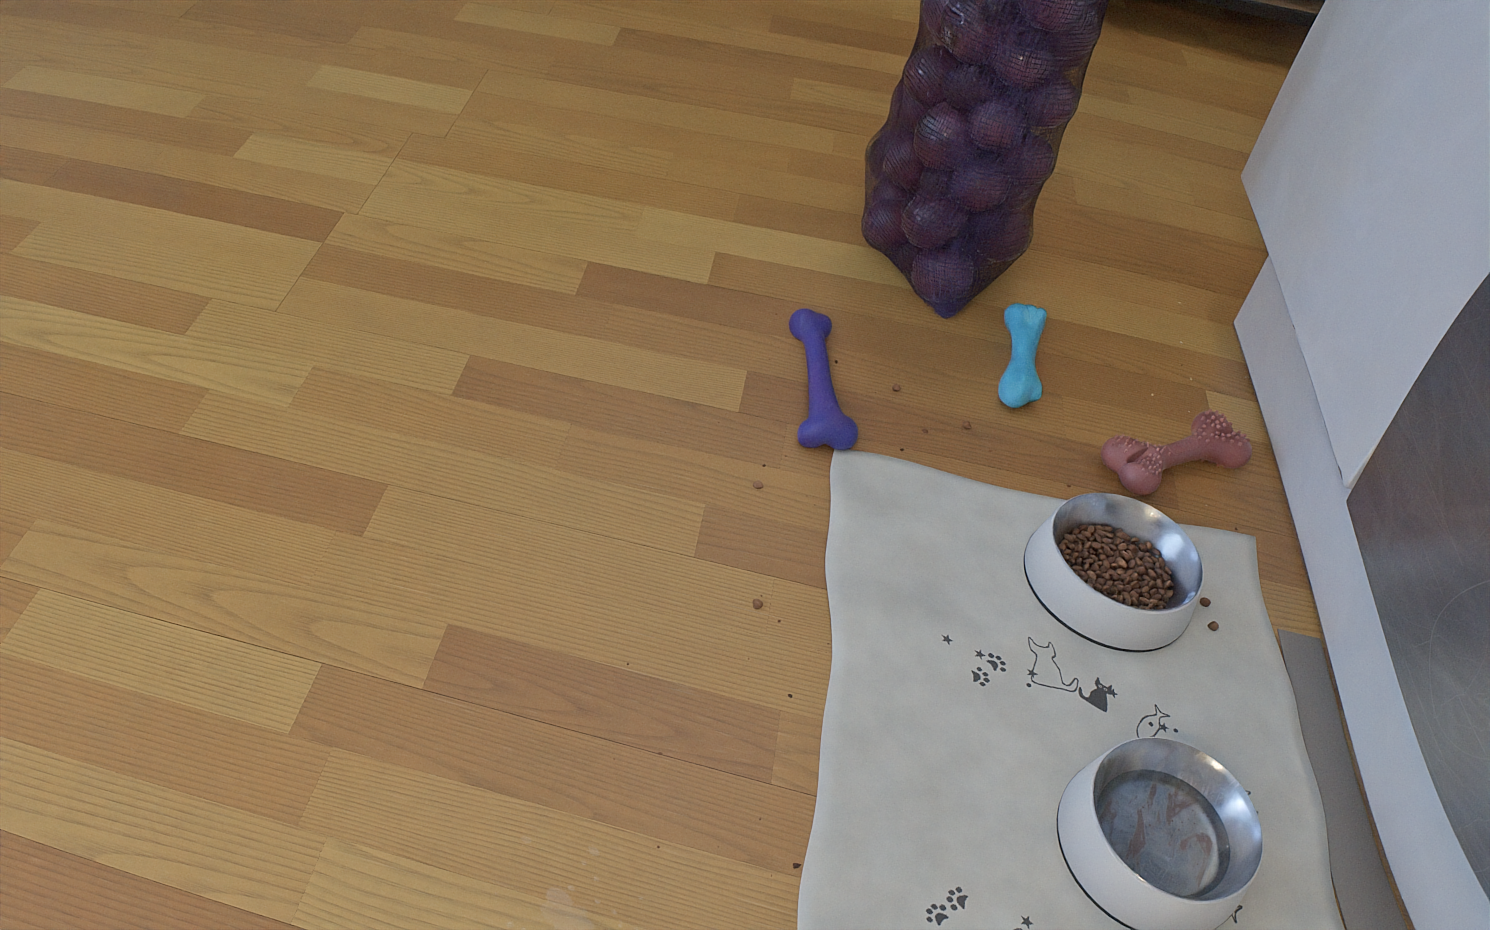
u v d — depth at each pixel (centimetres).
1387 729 83.4
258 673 89.5
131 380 112.6
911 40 173.5
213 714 86.8
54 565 96.1
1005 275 131.1
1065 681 91.3
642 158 145.7
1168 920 75.0
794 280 128.7
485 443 108.5
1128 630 92.4
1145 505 99.6
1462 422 70.8
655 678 90.7
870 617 94.9
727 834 81.7
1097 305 128.0
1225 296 130.9
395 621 93.5
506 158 144.4
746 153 147.6
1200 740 87.9
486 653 91.6
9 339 116.2
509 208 136.6
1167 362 121.5
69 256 126.3
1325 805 83.8
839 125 153.7
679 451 108.8
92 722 85.9
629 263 129.8
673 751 86.2
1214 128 161.0
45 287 122.3
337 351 117.0
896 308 125.8
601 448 108.6
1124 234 138.7
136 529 99.3
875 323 123.8
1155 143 156.0
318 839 80.2
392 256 128.9
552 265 128.9
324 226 132.3
